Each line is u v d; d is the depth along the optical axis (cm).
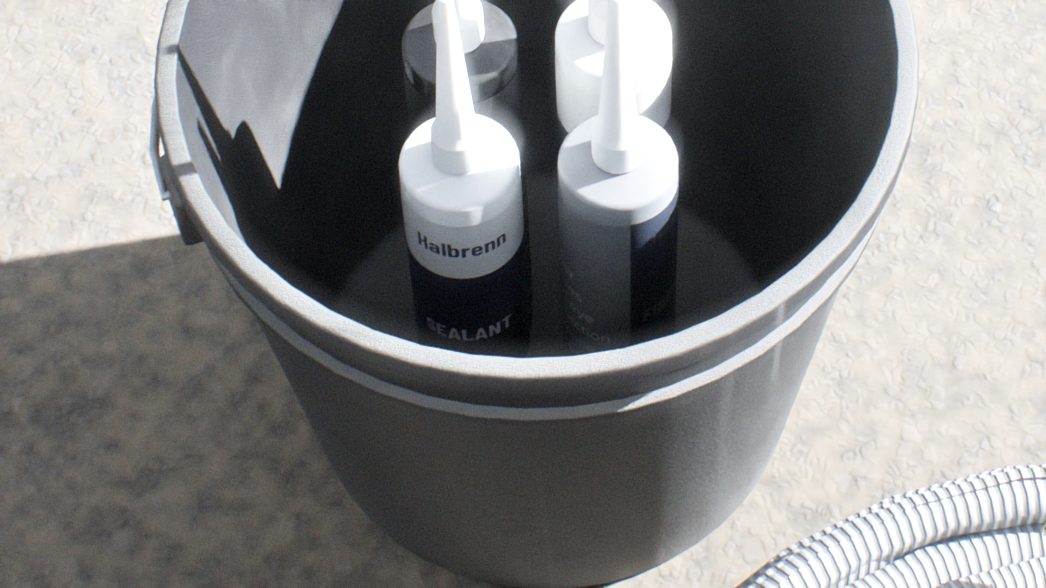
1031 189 136.7
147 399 129.2
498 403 103.9
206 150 112.8
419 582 123.3
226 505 125.8
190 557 124.1
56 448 127.6
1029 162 137.7
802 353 113.8
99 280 133.4
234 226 115.4
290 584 123.3
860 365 130.4
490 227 110.9
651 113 116.2
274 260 122.9
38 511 125.6
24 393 129.4
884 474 126.7
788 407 120.4
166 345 131.1
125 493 126.1
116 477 126.7
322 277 129.6
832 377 130.0
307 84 123.6
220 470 126.9
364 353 101.6
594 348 118.0
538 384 100.9
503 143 111.2
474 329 116.3
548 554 118.7
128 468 127.0
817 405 129.0
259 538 124.7
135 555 124.2
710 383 105.1
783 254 128.8
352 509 125.6
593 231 110.9
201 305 132.5
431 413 104.7
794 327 106.5
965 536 112.9
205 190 108.0
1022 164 137.7
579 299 115.7
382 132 129.9
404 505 117.9
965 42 142.5
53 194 136.5
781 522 125.2
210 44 114.3
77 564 123.9
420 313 117.4
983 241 134.8
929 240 134.8
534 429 106.0
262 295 103.3
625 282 113.5
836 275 107.9
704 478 116.5
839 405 129.0
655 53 114.1
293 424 128.4
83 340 131.3
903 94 108.6
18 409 128.9
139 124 139.2
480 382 101.0
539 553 118.5
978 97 140.3
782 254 129.0
